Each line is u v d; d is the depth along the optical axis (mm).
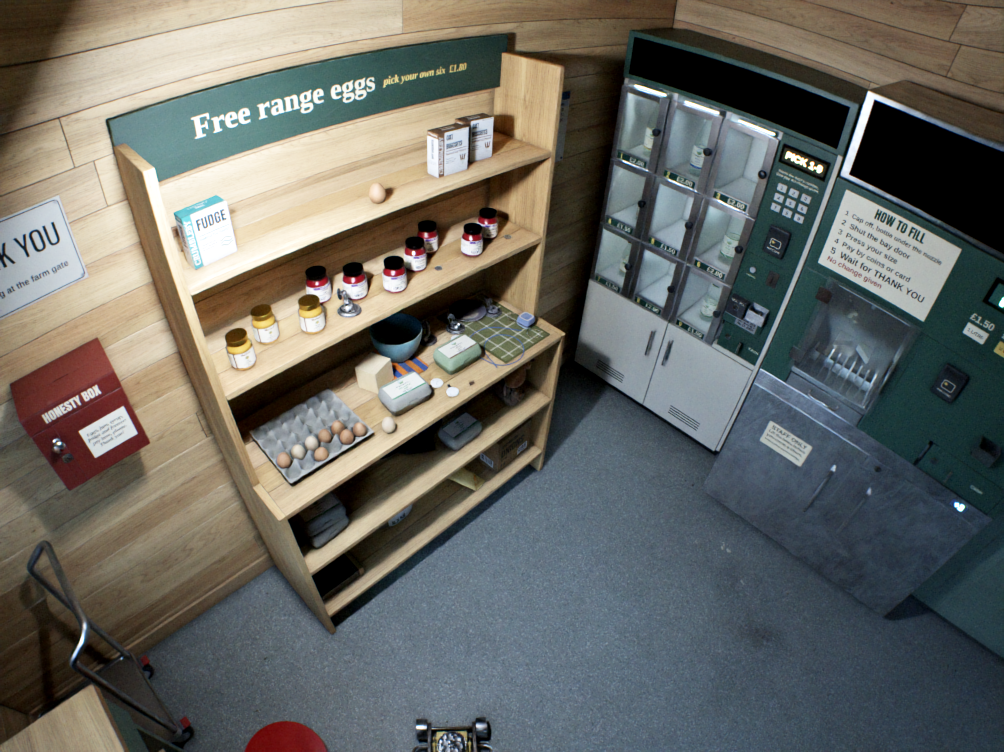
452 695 1928
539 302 2766
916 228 1379
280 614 2104
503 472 2515
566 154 2289
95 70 926
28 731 950
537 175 1846
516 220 2023
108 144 1034
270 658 1965
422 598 2213
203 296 1438
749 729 1831
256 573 2201
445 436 2124
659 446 2882
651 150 2221
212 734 1713
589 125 2291
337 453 1638
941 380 1495
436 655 2040
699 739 1814
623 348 2893
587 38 1975
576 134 2263
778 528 2314
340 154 1523
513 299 2250
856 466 1889
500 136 1836
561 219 2521
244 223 1319
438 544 2403
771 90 1735
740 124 1897
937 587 2020
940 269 1375
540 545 2427
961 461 1556
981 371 1394
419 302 2123
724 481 2432
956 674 1924
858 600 2228
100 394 1166
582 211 2613
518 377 2223
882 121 1314
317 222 1328
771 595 2264
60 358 1182
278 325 1536
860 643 2071
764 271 2121
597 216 2737
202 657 1926
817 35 1882
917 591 2110
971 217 1247
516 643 2094
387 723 1831
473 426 2154
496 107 1817
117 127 999
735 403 2533
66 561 1459
